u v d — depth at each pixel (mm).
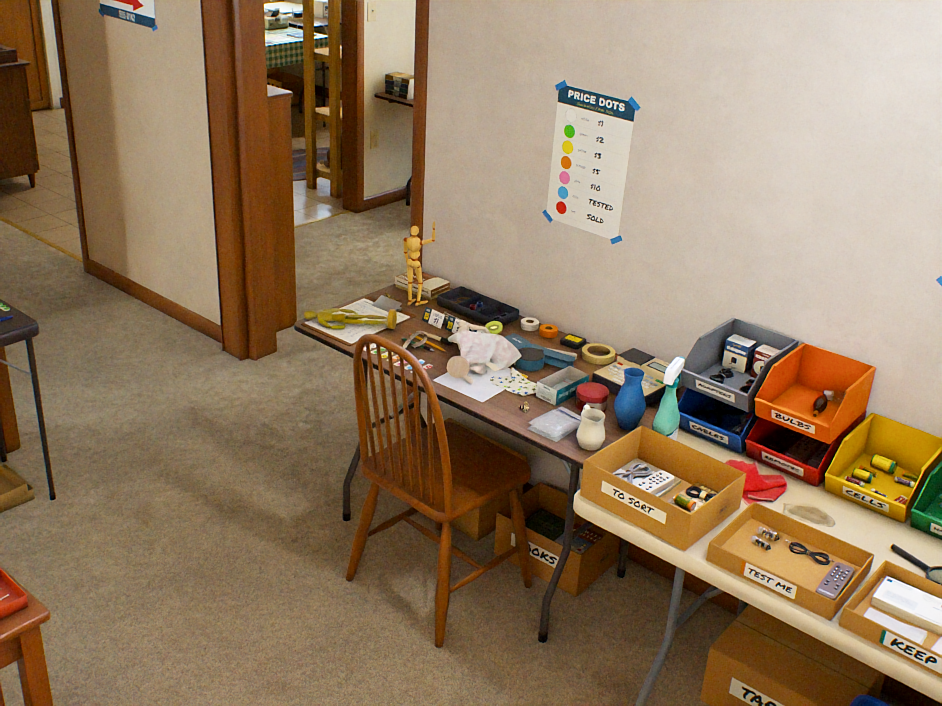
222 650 3126
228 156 4362
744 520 2537
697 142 2962
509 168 3448
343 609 3310
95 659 3066
